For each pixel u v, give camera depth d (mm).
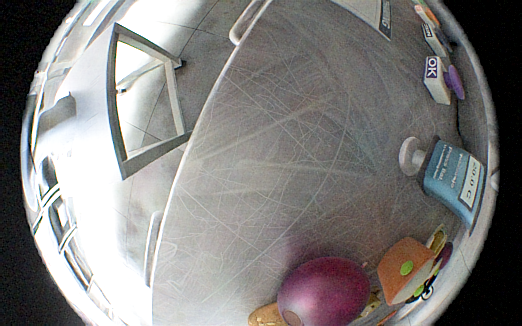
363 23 112
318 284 104
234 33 199
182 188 135
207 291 160
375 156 137
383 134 134
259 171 135
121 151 325
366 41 117
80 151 289
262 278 157
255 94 124
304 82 123
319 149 134
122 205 1030
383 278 139
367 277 105
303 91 125
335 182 140
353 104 128
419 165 117
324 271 112
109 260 1153
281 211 142
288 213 143
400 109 130
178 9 788
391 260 143
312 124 130
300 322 95
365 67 122
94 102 270
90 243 1123
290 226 146
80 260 1005
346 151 135
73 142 282
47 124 117
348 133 132
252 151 132
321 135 132
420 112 131
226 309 170
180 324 186
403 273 103
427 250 109
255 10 194
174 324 188
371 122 131
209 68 896
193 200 137
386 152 137
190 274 154
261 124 128
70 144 269
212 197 137
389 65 121
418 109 130
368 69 122
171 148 599
